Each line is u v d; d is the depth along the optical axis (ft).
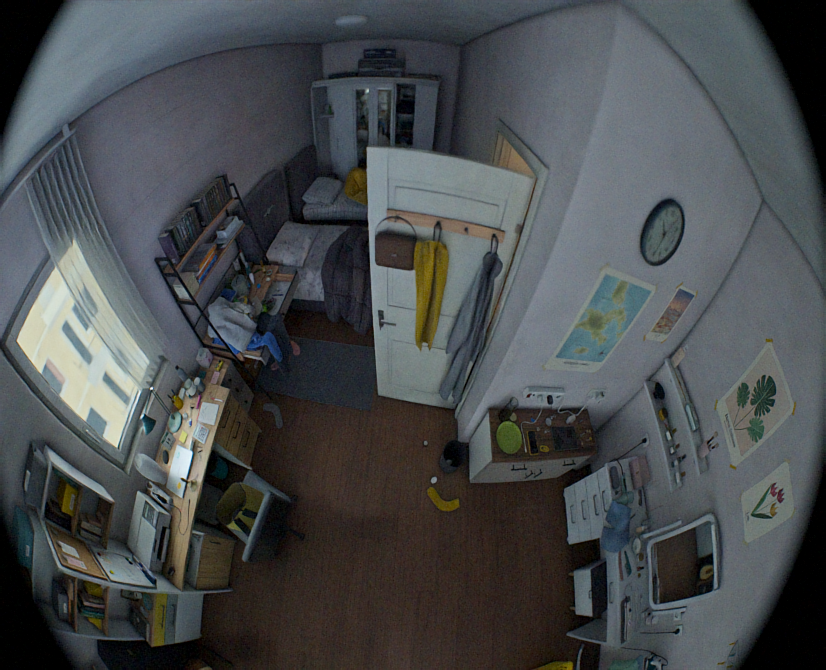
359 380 8.742
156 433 4.164
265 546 3.726
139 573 1.751
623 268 2.851
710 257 2.118
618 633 2.169
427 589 5.184
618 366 4.450
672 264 2.530
